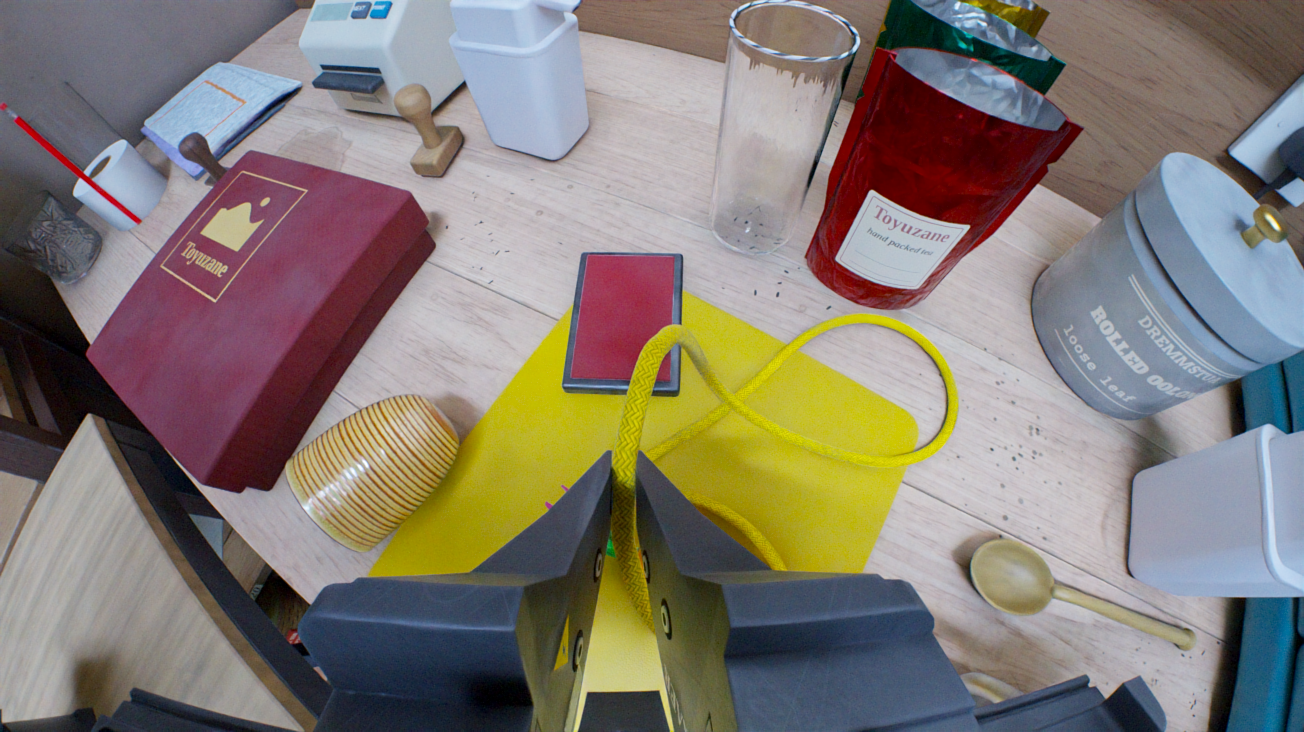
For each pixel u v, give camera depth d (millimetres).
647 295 271
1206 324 161
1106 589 209
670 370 252
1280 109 154
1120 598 206
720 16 355
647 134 354
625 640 212
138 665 177
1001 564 218
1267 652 148
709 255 303
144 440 284
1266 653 149
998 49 170
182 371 220
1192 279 158
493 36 251
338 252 247
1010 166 164
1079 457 241
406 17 293
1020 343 273
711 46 386
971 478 240
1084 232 314
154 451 285
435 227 322
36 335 377
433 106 365
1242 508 144
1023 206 323
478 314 290
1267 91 157
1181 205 161
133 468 244
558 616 65
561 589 66
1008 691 134
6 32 216
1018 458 243
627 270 279
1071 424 250
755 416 232
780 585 50
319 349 244
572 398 262
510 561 71
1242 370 161
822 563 223
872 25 301
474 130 366
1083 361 239
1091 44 221
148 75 408
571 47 275
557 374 268
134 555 202
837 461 243
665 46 407
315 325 235
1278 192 191
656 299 270
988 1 197
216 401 211
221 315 234
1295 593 117
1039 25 204
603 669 206
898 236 222
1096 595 209
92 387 476
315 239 253
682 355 271
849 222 237
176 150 386
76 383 473
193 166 367
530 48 252
